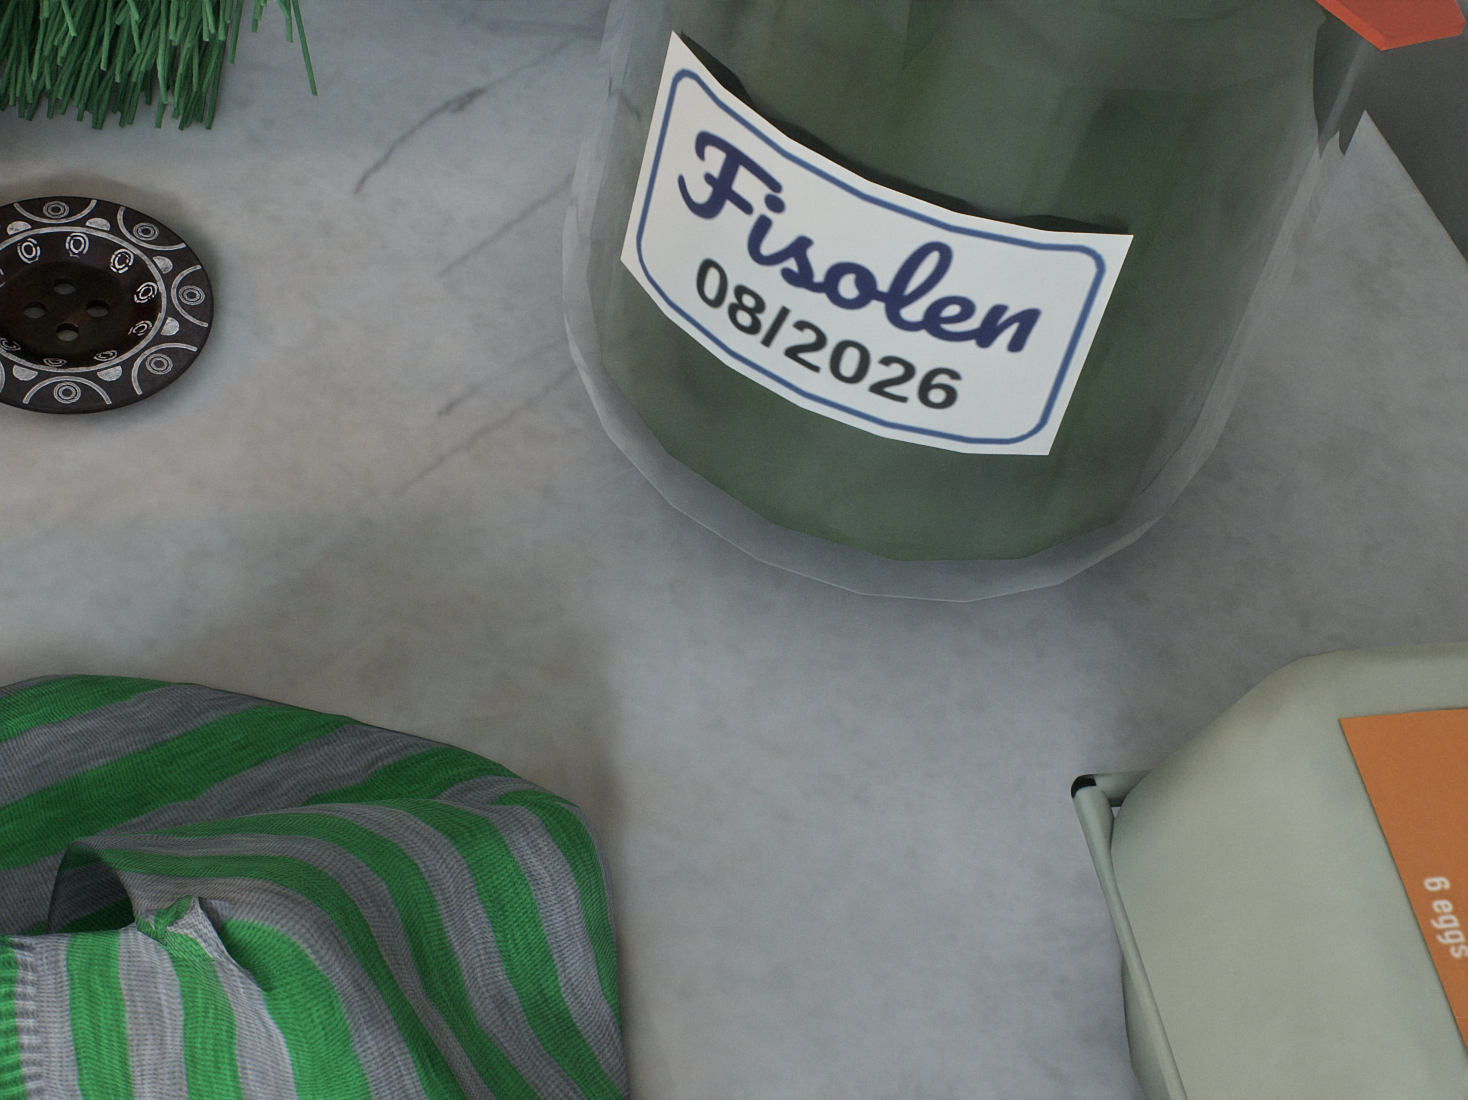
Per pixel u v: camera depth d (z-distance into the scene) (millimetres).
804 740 430
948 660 444
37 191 470
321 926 336
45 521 430
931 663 443
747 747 428
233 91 492
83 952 348
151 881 344
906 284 395
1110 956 416
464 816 375
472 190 487
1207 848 362
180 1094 342
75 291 456
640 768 422
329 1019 330
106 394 441
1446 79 694
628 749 424
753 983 403
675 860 414
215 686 418
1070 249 388
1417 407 496
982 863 422
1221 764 362
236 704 412
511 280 476
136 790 399
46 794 394
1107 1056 406
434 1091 341
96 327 452
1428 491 484
